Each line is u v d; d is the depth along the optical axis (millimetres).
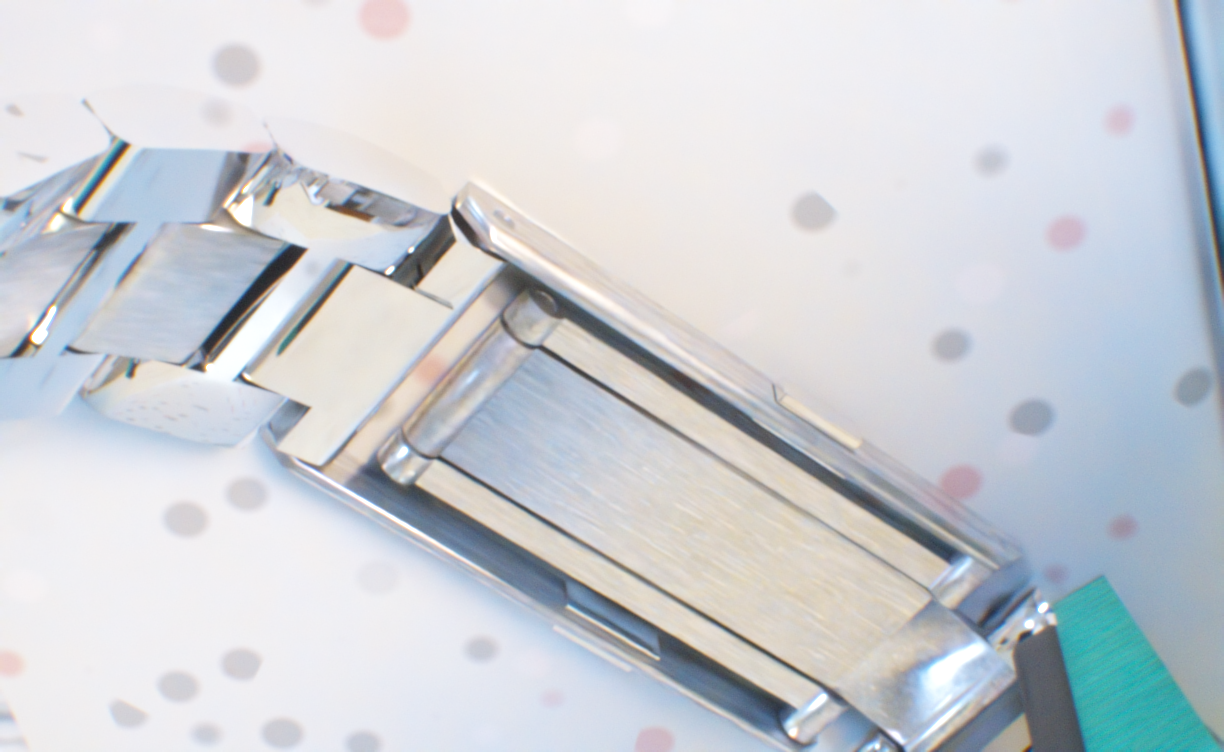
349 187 106
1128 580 128
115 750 132
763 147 113
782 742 130
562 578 126
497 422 118
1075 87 112
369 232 108
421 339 114
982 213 115
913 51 110
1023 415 122
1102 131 113
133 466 121
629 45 109
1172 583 129
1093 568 128
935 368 120
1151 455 124
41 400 107
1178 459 124
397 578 126
